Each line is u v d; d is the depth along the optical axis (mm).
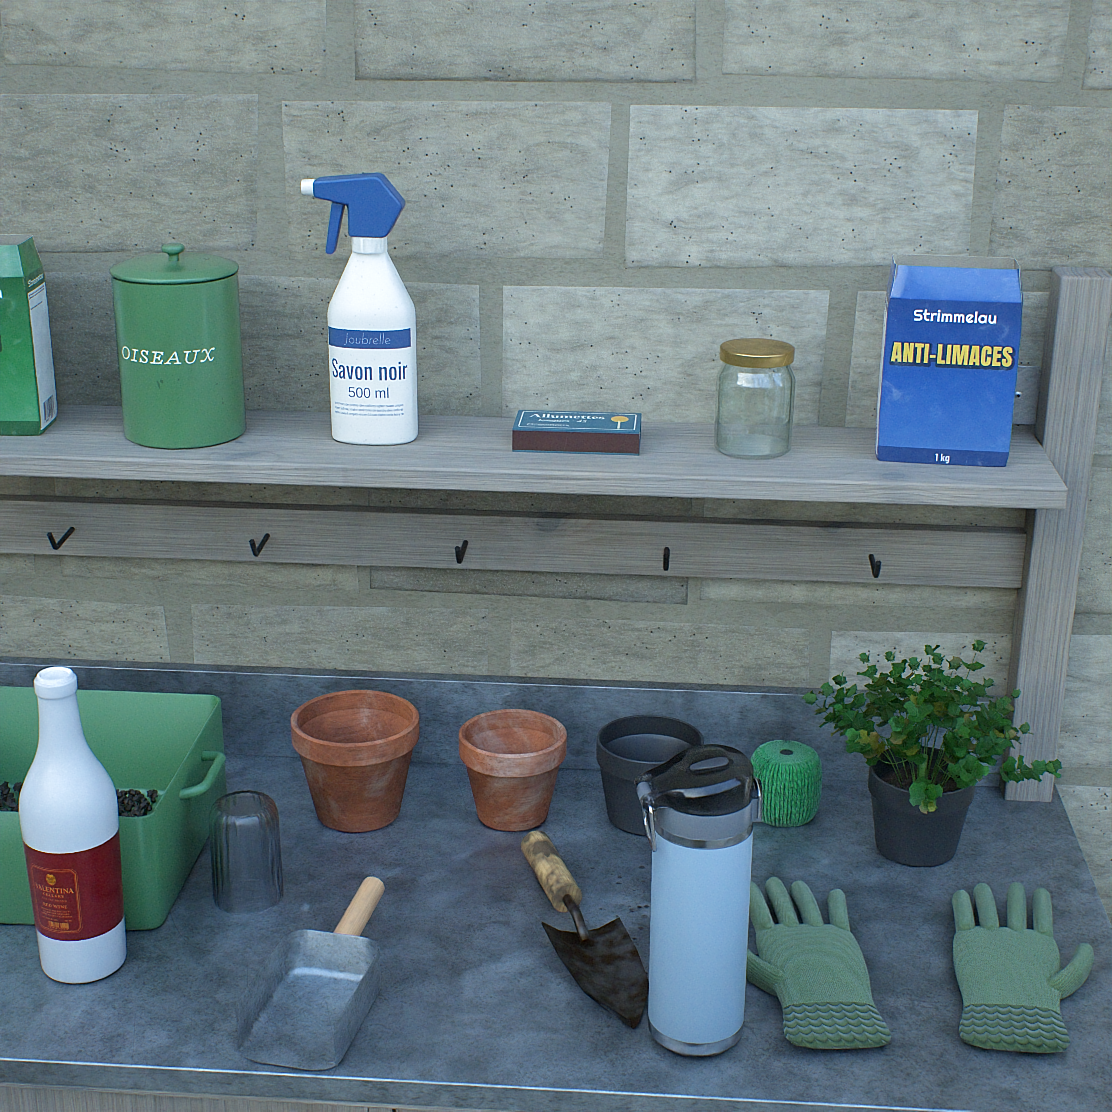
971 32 1663
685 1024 1444
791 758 1810
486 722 1848
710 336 1783
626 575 1879
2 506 1880
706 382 1800
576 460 1686
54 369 1850
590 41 1690
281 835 1799
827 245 1743
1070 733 1908
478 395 1825
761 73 1690
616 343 1792
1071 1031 1500
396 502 1870
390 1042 1479
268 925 1643
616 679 1925
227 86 1735
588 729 1919
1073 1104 1411
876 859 1763
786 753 1823
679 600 1885
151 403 1692
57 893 1515
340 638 1933
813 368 1787
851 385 1790
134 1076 1451
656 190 1736
